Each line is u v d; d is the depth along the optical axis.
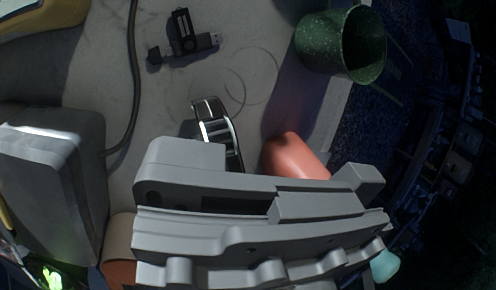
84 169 0.111
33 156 0.064
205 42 0.163
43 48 0.094
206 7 0.154
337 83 0.258
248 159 0.256
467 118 1.278
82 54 0.123
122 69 0.149
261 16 0.178
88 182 0.120
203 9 0.154
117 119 0.168
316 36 0.166
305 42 0.184
